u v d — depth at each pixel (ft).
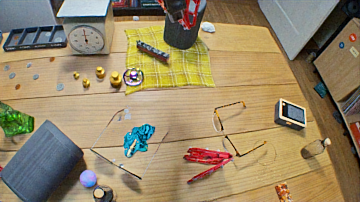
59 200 1.192
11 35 1.795
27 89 1.567
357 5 4.322
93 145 1.350
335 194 1.546
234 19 6.728
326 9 4.394
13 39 1.807
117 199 1.288
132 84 1.754
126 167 1.418
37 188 0.951
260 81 2.089
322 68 5.510
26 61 1.712
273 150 1.694
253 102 1.926
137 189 1.352
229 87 1.967
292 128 1.833
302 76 5.892
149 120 1.645
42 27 1.889
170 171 1.463
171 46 2.112
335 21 6.178
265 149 1.687
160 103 1.744
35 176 0.961
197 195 1.401
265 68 2.209
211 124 1.725
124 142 1.492
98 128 1.528
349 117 4.893
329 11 4.343
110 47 1.932
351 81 4.508
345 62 4.645
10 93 1.509
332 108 5.456
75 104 1.592
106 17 1.630
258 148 1.681
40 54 1.784
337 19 6.071
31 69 1.678
